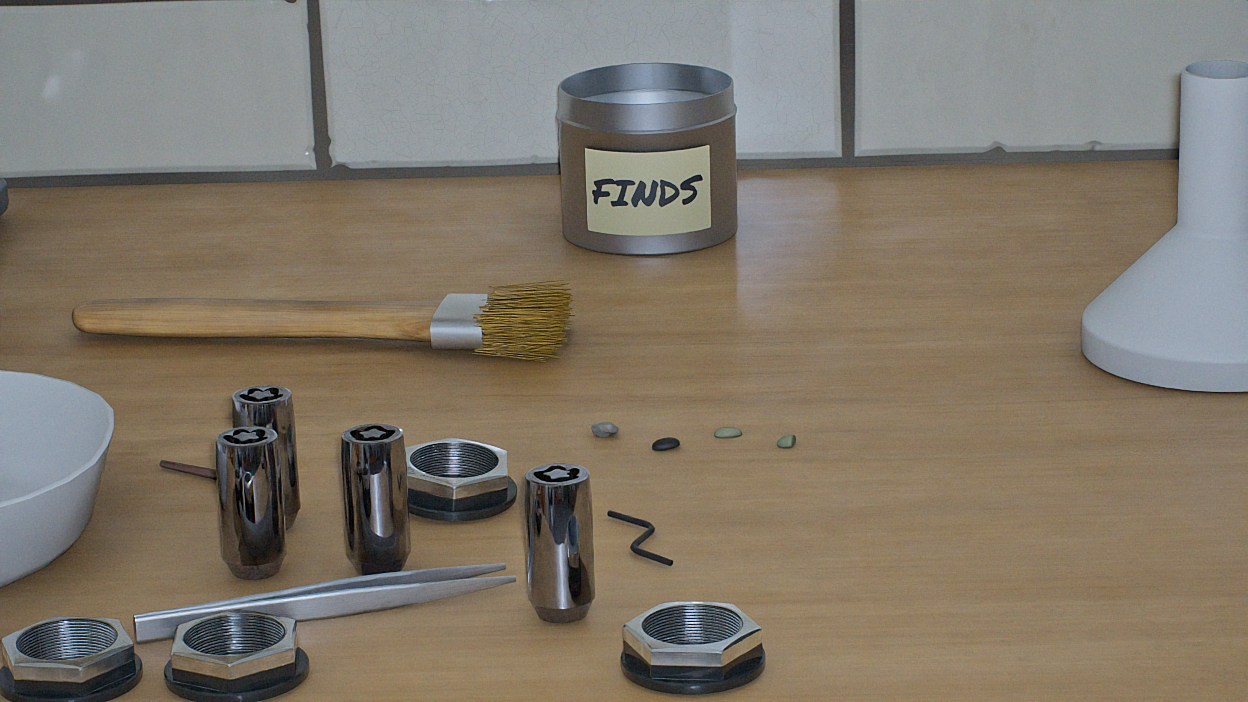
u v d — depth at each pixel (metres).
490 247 1.357
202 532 1.052
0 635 0.975
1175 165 1.451
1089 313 1.196
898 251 1.334
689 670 0.918
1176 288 1.165
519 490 1.080
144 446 1.133
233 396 1.038
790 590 0.990
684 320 1.253
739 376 1.187
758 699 0.914
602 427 1.126
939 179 1.439
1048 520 1.040
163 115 1.468
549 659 0.946
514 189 1.444
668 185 1.328
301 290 1.306
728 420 1.141
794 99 1.462
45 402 1.096
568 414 1.152
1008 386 1.167
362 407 1.166
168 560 1.029
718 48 1.455
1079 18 1.448
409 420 1.151
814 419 1.139
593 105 1.325
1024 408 1.144
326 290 1.305
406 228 1.389
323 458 1.116
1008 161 1.470
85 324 1.247
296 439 1.135
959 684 0.920
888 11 1.448
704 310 1.265
